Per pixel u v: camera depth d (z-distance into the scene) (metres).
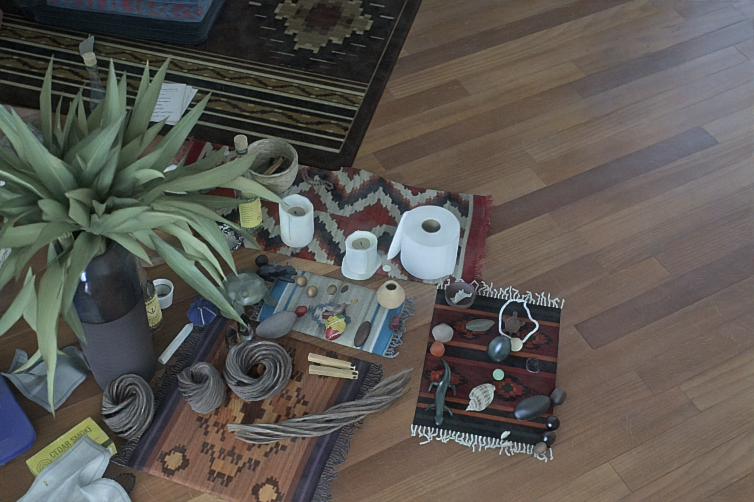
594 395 1.984
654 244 2.261
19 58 2.637
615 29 2.805
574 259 2.225
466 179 2.387
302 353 2.031
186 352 2.030
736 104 2.598
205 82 2.589
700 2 2.903
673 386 2.004
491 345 2.002
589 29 2.802
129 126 1.614
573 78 2.654
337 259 2.203
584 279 2.186
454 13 2.837
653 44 2.762
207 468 1.851
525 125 2.522
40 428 1.904
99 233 1.634
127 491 1.820
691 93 2.624
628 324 2.106
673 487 1.853
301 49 2.693
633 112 2.566
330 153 2.421
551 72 2.669
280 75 2.616
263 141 2.340
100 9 2.677
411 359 2.032
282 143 2.339
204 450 1.877
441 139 2.480
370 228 2.267
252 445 1.886
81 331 1.616
